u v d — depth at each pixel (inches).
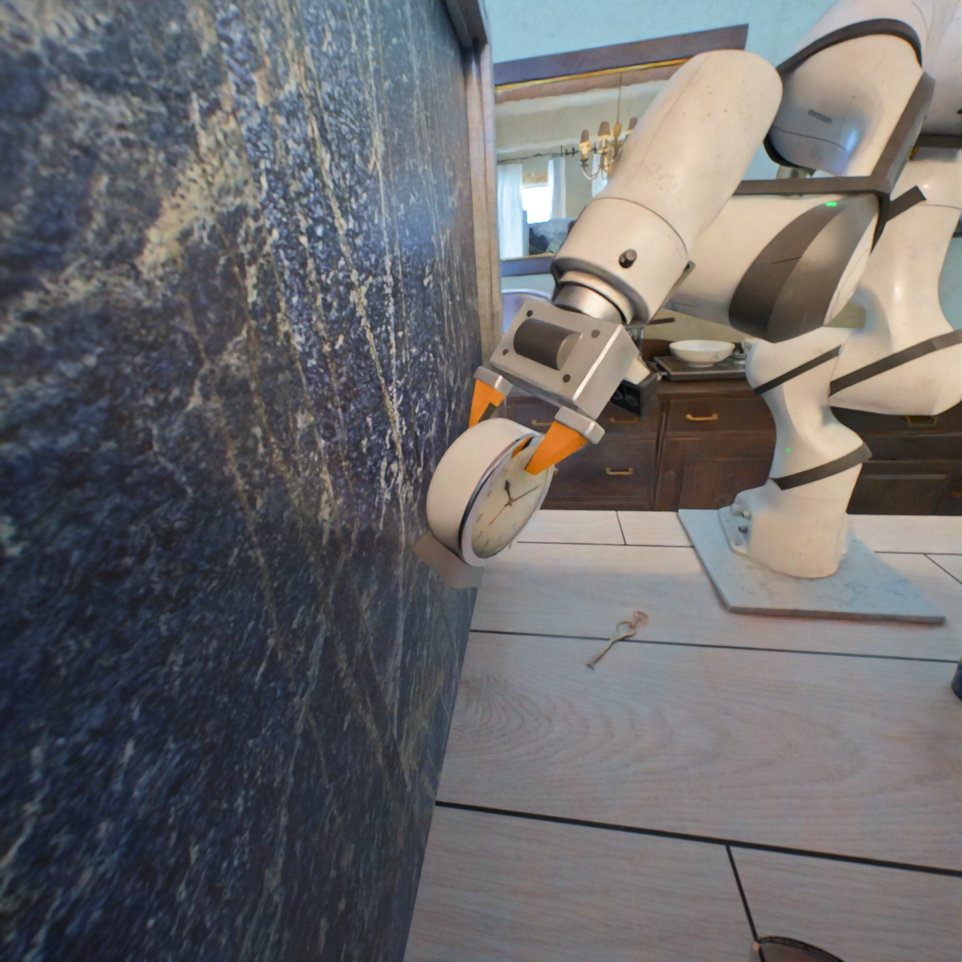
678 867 15.71
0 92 3.63
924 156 19.34
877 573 27.61
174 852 5.35
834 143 14.88
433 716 17.90
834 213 11.34
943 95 17.05
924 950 13.47
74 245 4.20
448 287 20.61
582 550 33.04
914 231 20.21
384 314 12.35
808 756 18.75
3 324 3.65
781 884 15.09
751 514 29.90
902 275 20.76
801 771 18.24
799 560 27.59
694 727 20.24
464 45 23.70
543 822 17.28
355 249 10.45
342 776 9.81
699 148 10.81
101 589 4.46
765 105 11.05
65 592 4.12
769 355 25.46
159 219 5.13
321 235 8.85
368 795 11.26
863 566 28.28
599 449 67.47
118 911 4.64
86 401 4.31
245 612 6.61
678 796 17.75
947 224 20.05
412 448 15.00
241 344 6.52
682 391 60.88
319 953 8.81
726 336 76.02
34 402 3.87
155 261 5.07
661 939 14.10
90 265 4.35
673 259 11.54
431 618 17.56
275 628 7.35
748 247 12.42
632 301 12.06
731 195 13.15
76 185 4.22
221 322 6.11
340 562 9.70
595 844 16.51
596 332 11.59
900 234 20.45
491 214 27.50
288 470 7.72
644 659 23.82
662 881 15.40
